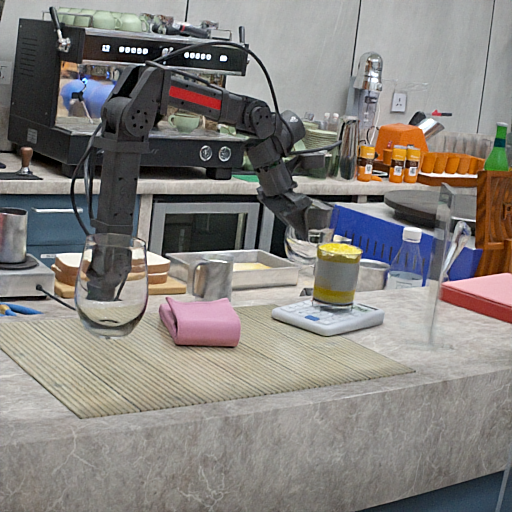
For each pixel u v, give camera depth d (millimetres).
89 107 3396
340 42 4494
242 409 1048
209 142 3473
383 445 1178
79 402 1002
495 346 1387
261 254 2291
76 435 926
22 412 960
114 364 1129
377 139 4646
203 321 1220
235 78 4210
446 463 1260
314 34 4399
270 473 1080
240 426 1038
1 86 3613
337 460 1137
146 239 3399
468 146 5113
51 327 1230
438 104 4947
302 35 4362
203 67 3429
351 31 4517
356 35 4542
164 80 1640
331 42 4464
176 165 3417
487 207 1834
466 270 2068
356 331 1387
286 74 4359
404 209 2249
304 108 4459
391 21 4645
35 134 3378
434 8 4789
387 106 4748
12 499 896
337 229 2401
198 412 1025
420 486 1240
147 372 1117
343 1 4451
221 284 1926
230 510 1058
